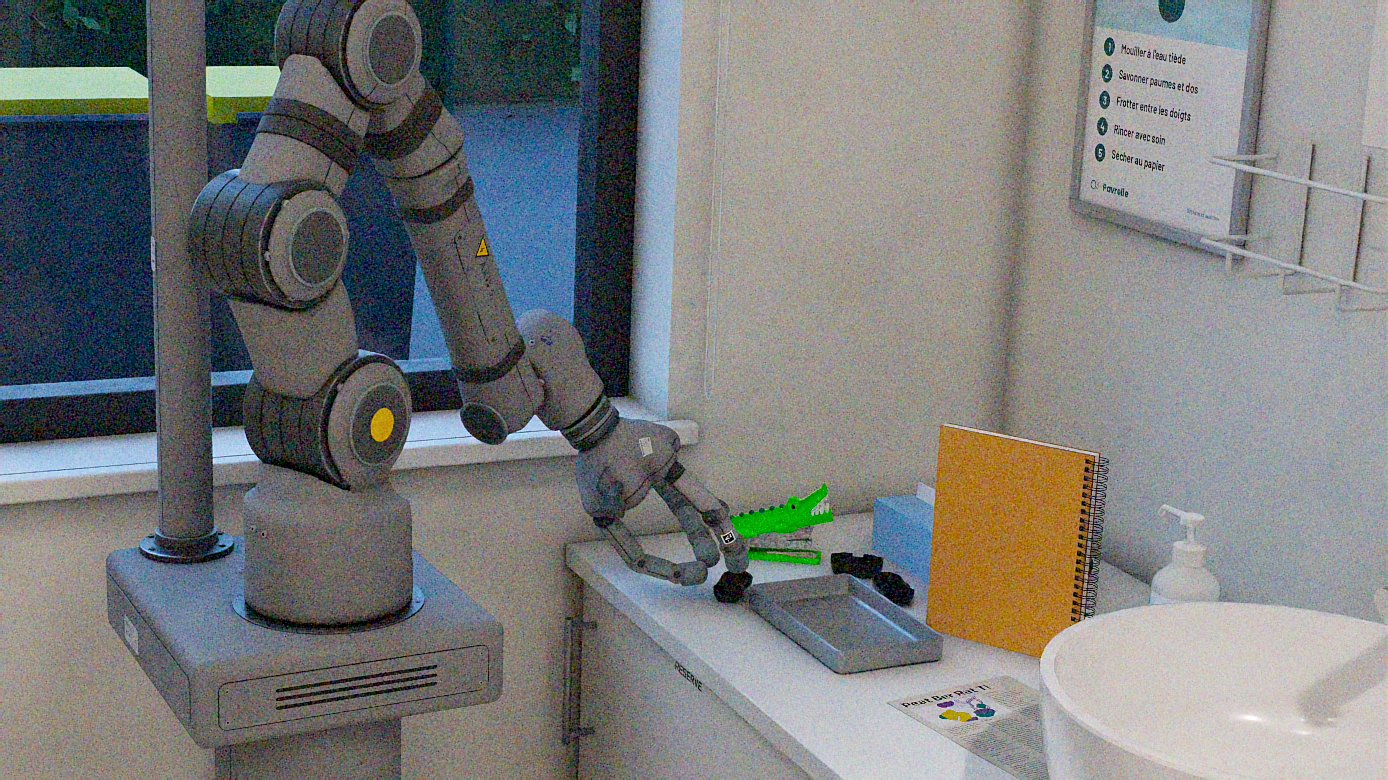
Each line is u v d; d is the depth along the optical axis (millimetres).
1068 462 2064
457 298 2004
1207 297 2242
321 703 1850
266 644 1843
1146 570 2372
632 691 2307
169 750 2276
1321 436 2096
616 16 2399
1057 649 1759
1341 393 2066
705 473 2466
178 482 2033
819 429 2516
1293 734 1868
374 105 1833
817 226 2447
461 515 2350
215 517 2233
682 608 2218
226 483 2203
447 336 2043
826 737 1913
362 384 1854
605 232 2459
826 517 2363
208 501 2054
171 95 1940
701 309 2411
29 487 2119
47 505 2156
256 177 1779
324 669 1844
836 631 2163
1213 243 2085
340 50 1787
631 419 2192
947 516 2149
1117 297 2386
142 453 2218
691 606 2225
